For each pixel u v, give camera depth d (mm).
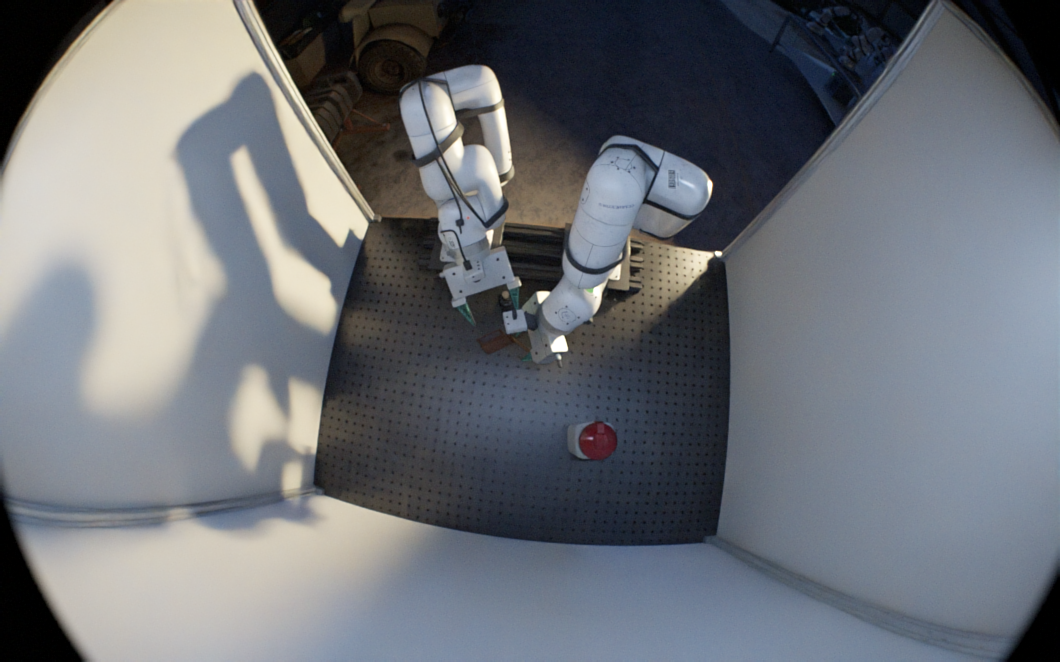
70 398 109
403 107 426
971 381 184
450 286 671
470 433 814
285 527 467
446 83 457
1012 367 114
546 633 340
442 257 890
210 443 406
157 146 213
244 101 357
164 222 275
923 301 281
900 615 159
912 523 224
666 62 2534
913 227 292
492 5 2813
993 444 126
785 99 2559
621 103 2296
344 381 834
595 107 2266
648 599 448
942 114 173
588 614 400
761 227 758
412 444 800
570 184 2046
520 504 773
